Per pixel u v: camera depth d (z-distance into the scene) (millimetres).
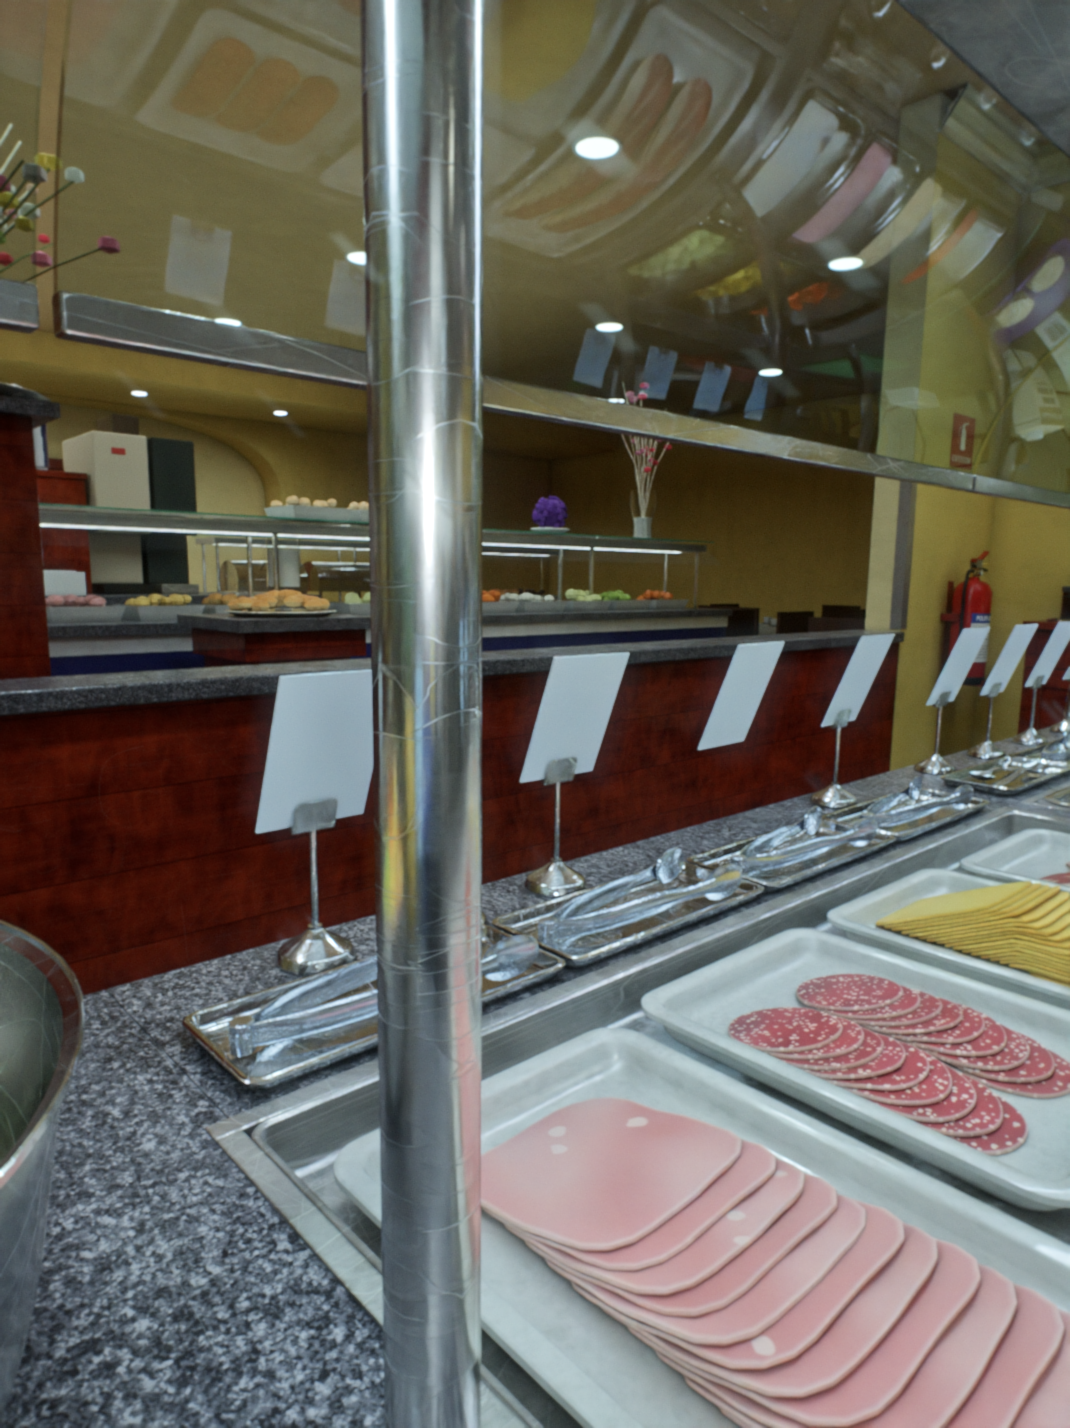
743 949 646
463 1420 225
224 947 1822
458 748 197
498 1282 345
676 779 2742
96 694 1579
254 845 1838
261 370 450
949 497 3725
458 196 179
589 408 594
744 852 765
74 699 1556
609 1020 554
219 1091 430
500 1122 443
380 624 193
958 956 610
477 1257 223
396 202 177
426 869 198
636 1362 311
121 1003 518
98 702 1583
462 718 196
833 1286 312
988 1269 323
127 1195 358
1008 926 626
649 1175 379
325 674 516
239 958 580
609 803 2551
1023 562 3963
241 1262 323
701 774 2824
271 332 445
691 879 738
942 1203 369
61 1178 367
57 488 4266
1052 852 907
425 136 175
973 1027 522
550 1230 347
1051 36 416
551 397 570
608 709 703
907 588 3576
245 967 567
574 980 550
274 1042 463
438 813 197
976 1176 403
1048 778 1114
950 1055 501
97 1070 447
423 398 183
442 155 176
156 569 4694
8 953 285
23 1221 196
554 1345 317
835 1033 510
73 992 251
